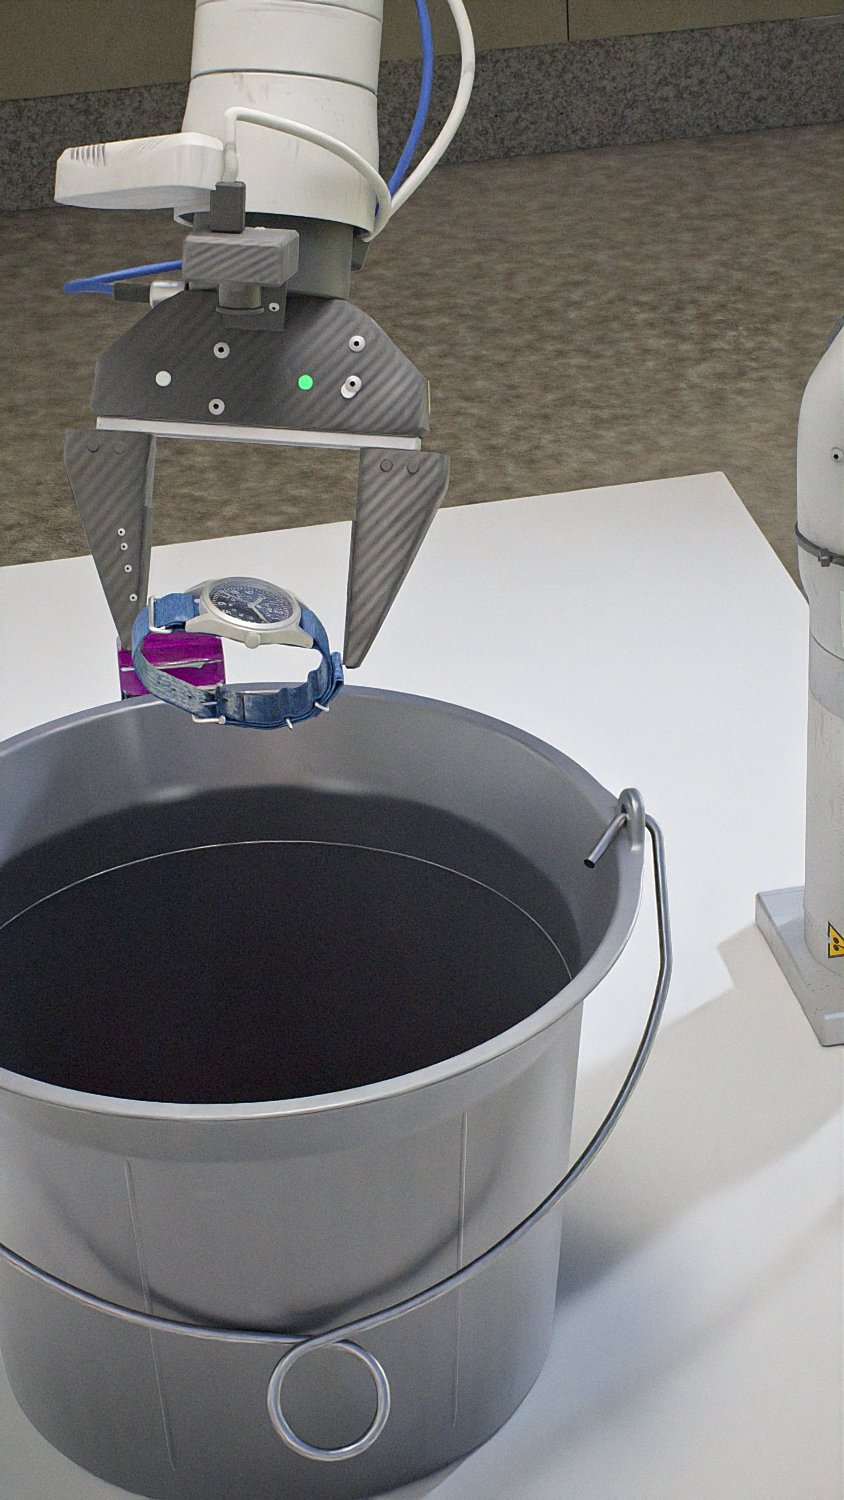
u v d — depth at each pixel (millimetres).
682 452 3970
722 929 1813
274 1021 1632
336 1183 1365
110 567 1370
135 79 4569
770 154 4692
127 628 1370
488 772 1542
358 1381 1429
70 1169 1376
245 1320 1400
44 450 4034
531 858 1523
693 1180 1641
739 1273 1584
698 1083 1704
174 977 1613
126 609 1370
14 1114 1371
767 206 4546
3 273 4457
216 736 1577
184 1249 1381
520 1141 1417
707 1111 1685
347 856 1590
